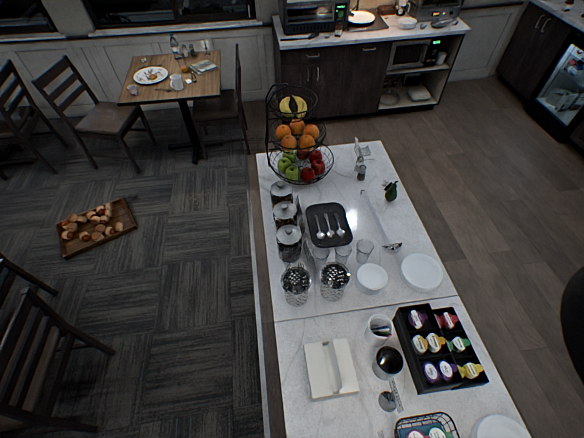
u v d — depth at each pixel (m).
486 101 3.658
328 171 1.609
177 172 3.013
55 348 1.586
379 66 3.008
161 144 3.275
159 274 2.341
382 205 1.587
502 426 0.973
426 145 3.199
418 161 3.055
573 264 2.341
